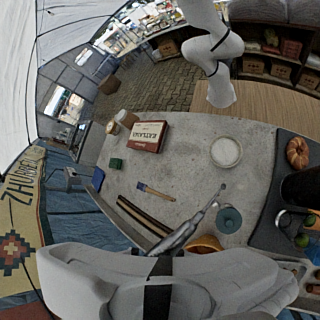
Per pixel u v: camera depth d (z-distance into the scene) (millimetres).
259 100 403
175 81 1712
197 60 308
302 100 222
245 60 773
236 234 261
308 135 213
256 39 517
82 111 4901
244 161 307
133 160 577
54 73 2189
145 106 1950
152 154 518
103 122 2792
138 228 464
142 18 2090
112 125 665
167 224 399
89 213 817
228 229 209
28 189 450
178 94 1600
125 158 616
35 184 554
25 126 1172
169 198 414
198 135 418
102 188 684
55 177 1078
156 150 458
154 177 483
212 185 350
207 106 571
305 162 139
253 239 209
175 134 476
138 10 3191
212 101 532
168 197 417
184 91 1550
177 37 1668
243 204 278
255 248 206
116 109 2561
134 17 3873
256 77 860
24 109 1049
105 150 763
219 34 171
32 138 1703
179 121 480
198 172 387
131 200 524
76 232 527
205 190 359
